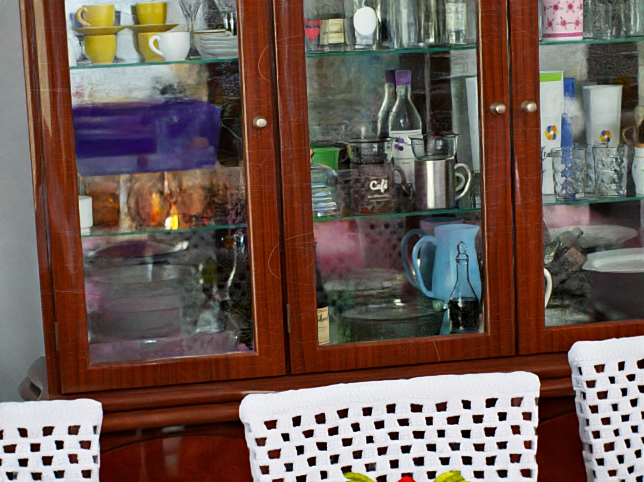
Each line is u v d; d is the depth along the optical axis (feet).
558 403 9.510
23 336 10.569
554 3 9.612
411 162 10.223
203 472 9.221
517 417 7.209
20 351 10.580
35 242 10.490
